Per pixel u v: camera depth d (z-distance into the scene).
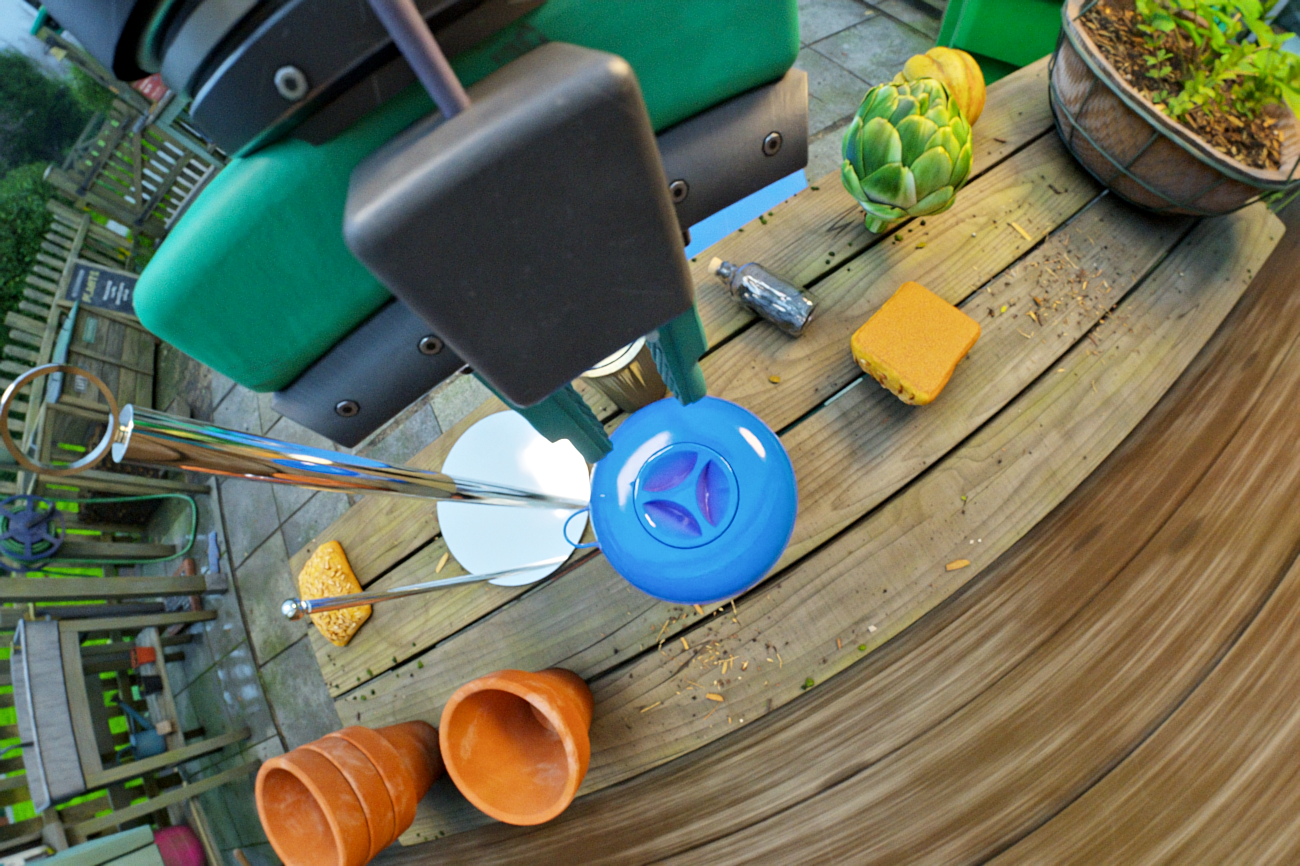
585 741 0.245
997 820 0.129
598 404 0.381
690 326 0.115
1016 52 0.515
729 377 0.355
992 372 0.295
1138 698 0.123
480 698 0.275
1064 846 0.090
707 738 0.298
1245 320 0.253
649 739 0.308
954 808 0.152
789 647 0.298
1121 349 0.261
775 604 0.308
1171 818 0.067
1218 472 0.173
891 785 0.194
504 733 0.296
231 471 0.140
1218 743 0.071
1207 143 0.166
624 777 0.306
